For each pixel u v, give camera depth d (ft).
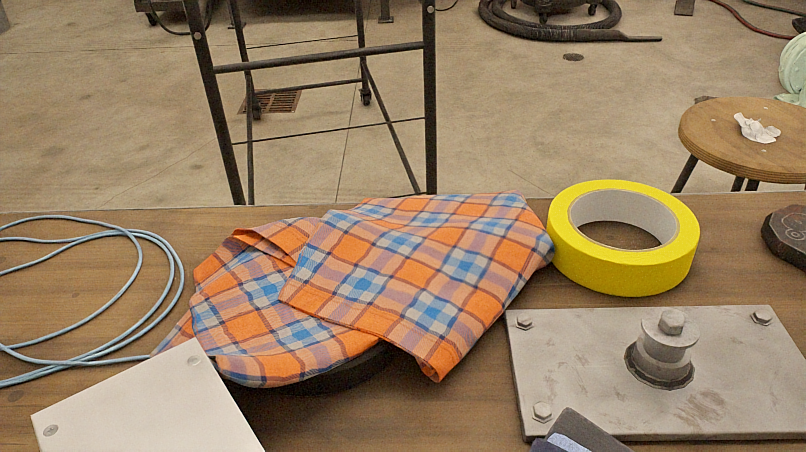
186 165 7.834
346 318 1.292
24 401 1.287
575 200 1.598
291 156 7.894
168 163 7.894
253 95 8.448
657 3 11.910
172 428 0.969
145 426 0.974
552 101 8.793
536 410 1.162
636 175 7.183
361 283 1.375
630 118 8.288
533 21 11.430
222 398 1.011
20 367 1.363
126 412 0.997
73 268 1.629
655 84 9.080
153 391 1.029
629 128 8.072
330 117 8.711
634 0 12.112
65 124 8.916
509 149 7.785
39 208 7.202
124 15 12.823
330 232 1.498
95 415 0.996
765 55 9.730
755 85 8.905
